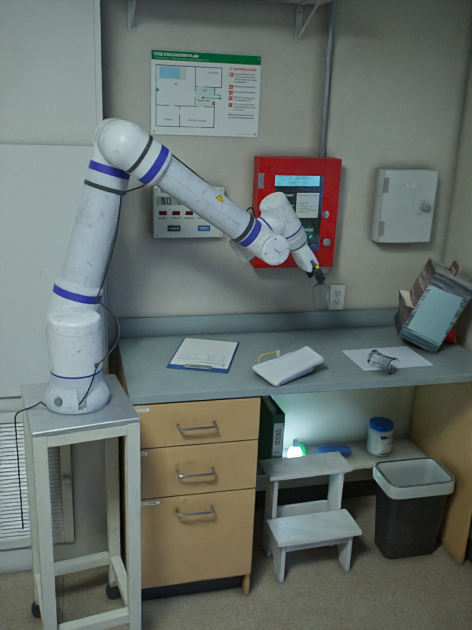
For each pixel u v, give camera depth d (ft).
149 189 8.462
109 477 7.791
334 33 8.409
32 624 7.941
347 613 8.327
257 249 7.000
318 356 7.955
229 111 8.387
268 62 8.325
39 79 7.016
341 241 9.327
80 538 8.868
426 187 9.081
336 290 9.519
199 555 8.100
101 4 7.672
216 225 6.810
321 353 8.689
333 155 8.907
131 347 8.608
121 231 8.544
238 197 8.774
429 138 9.161
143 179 6.381
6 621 7.969
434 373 8.202
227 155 8.566
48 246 7.532
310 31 8.330
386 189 8.943
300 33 8.181
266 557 9.278
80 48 7.018
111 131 6.159
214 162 8.554
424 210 9.095
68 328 6.345
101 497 8.751
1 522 8.491
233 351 8.573
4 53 6.862
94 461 8.563
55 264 7.614
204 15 7.975
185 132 8.338
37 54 6.938
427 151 9.214
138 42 7.893
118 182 6.690
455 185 9.399
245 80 8.315
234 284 9.143
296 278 9.338
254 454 7.837
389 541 9.237
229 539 8.133
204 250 8.889
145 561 7.939
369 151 9.011
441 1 8.608
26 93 7.028
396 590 8.758
